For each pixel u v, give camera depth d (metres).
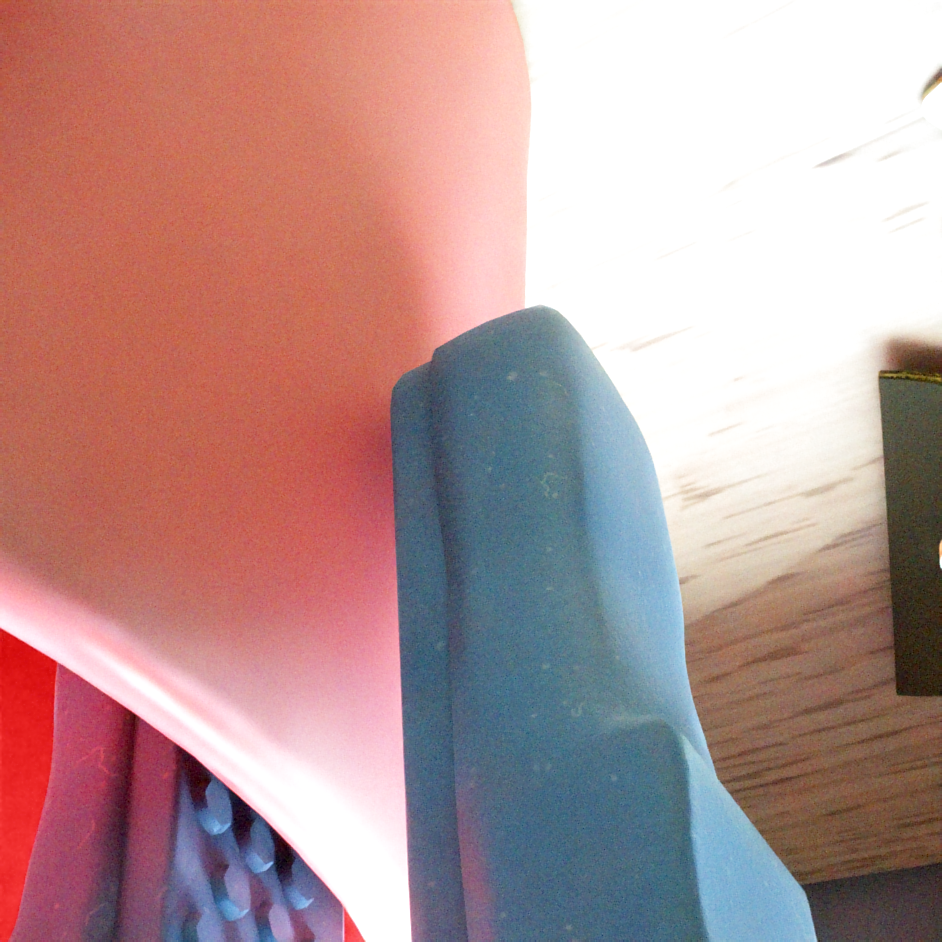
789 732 0.253
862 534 0.216
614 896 0.074
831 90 0.167
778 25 0.163
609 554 0.094
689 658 0.245
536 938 0.075
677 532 0.224
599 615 0.088
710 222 0.183
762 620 0.234
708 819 0.078
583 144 0.179
